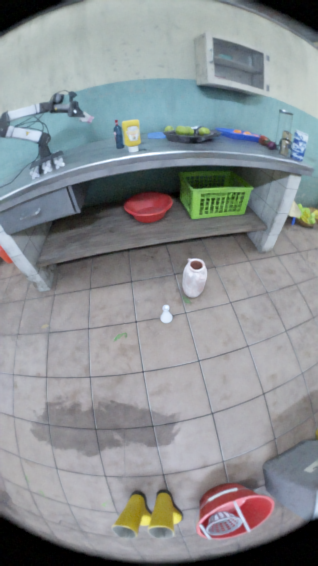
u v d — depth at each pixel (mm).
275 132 1071
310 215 1561
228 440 586
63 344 956
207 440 603
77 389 789
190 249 1388
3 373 790
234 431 613
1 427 532
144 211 1311
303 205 1798
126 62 578
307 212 1517
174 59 590
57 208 730
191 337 965
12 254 879
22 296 1188
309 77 449
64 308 1115
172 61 604
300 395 653
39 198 662
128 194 1461
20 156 920
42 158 687
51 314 1090
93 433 636
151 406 741
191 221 1206
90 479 441
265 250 1304
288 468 283
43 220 755
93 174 632
